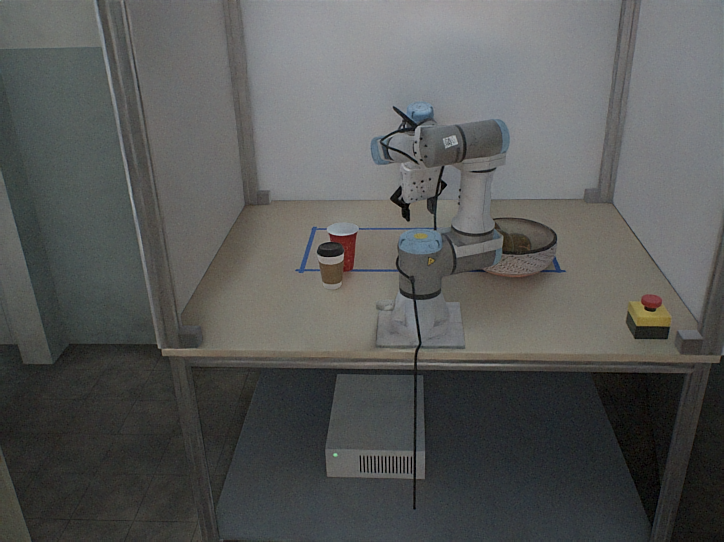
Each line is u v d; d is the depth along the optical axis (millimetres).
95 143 2653
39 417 2610
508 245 1666
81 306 2983
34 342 2886
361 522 1807
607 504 1836
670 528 1621
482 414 2185
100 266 2890
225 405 2640
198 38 1739
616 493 1870
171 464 2359
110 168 2695
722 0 1395
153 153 1326
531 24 1969
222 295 1688
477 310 1585
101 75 2536
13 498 1605
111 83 1235
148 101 1408
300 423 2174
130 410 2631
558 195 2187
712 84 1440
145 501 2210
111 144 2652
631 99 1967
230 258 1875
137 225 1356
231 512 1852
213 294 1694
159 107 1469
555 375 2359
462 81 2052
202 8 1771
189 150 1670
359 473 1946
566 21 1959
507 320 1542
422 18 1982
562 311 1569
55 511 2183
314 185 2228
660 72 1740
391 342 1459
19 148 2676
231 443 2445
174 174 1564
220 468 2334
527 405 2218
